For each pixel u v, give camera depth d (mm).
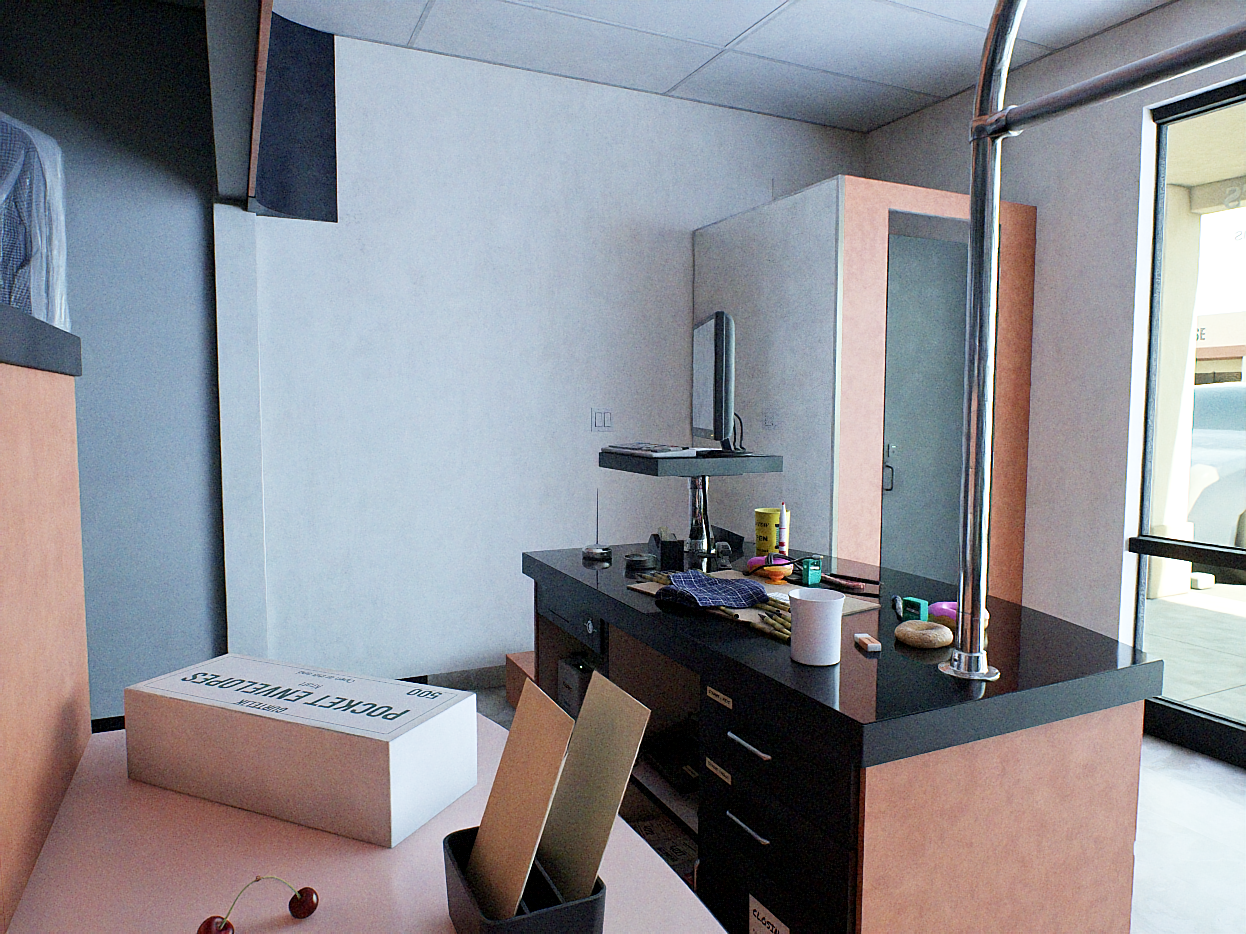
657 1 3035
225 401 3194
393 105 3434
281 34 3159
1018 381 3579
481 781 745
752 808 1229
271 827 660
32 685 615
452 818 677
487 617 3765
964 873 1112
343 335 3412
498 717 3414
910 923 1074
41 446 670
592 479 3943
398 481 3550
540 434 3814
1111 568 3304
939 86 3835
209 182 3161
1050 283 3514
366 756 631
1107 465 3307
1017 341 3559
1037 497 3604
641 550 2185
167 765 721
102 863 605
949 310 3380
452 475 3650
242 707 692
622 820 675
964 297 3412
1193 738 3077
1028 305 3574
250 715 678
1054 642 1331
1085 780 1211
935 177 4070
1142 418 3251
